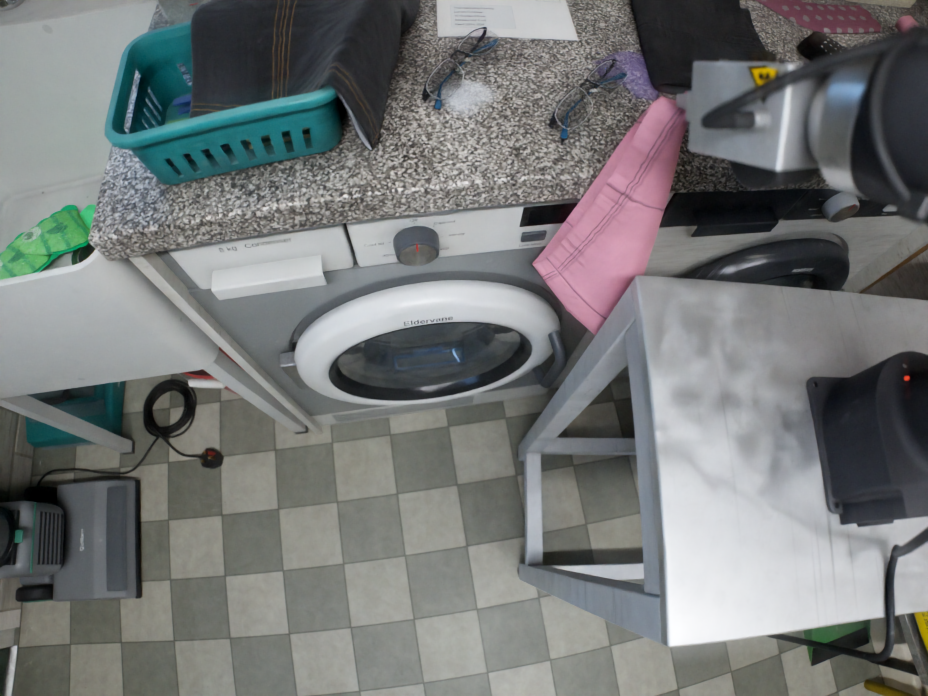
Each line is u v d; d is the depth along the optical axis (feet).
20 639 3.224
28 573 2.799
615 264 1.656
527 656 3.470
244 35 1.302
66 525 3.377
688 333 1.417
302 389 3.112
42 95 2.176
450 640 3.495
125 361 2.127
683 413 1.324
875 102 0.579
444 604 3.594
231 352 2.313
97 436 3.369
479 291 2.107
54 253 2.381
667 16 1.728
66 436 3.729
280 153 1.339
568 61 1.611
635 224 1.486
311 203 1.338
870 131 0.592
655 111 1.147
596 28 1.703
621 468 4.045
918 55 0.560
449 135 1.443
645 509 1.346
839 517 1.224
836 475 1.219
